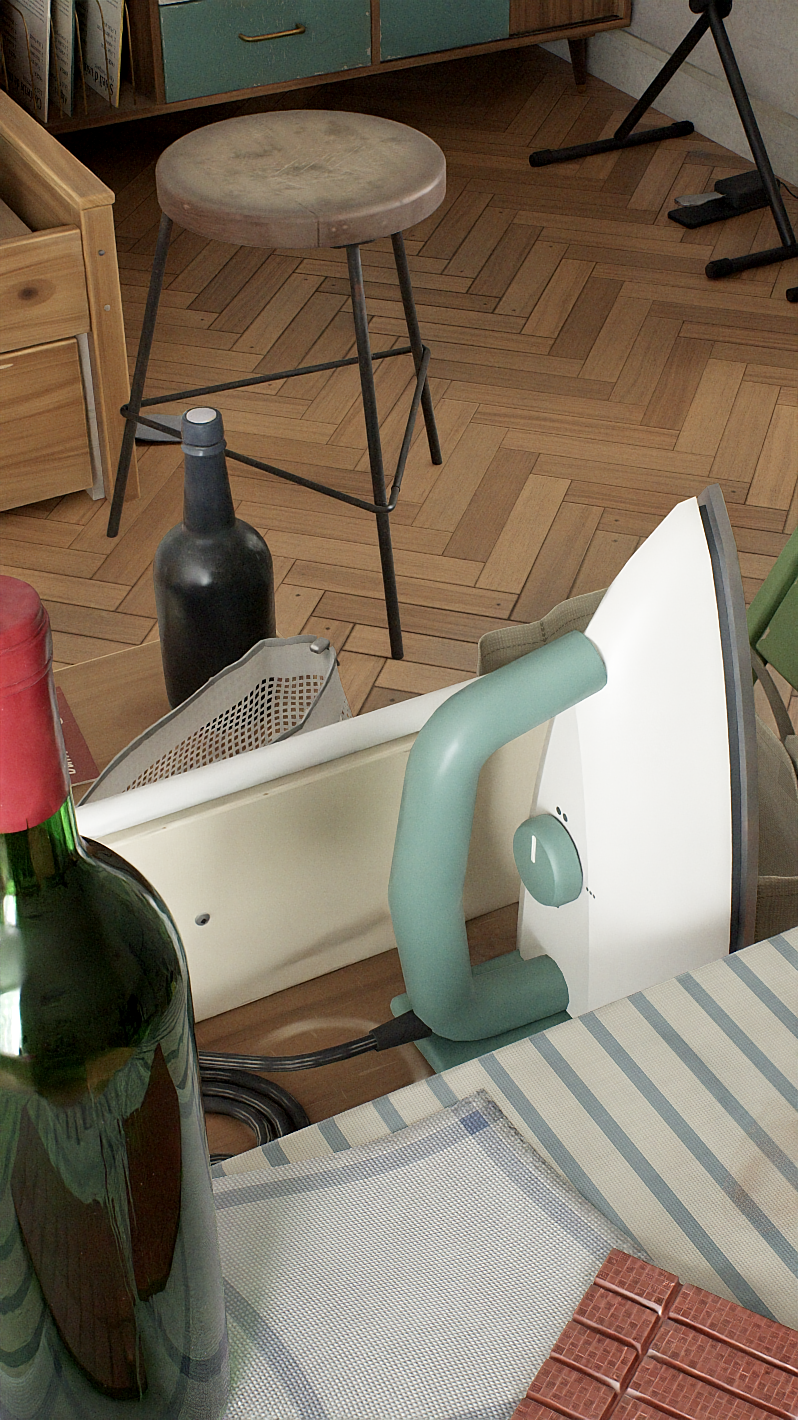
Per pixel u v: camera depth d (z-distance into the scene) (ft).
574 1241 2.157
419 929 2.547
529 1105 2.317
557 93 13.877
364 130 8.236
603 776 2.517
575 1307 2.088
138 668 4.149
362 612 8.644
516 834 2.667
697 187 12.480
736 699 2.502
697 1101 2.320
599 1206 2.197
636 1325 2.042
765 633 4.926
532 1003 2.744
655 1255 2.143
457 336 10.806
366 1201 2.204
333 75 12.641
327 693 3.635
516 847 2.679
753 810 2.563
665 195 12.379
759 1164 2.243
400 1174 2.234
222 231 7.610
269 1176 2.233
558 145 13.076
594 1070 2.361
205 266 11.574
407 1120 2.301
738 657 2.470
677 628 2.441
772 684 4.422
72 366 8.919
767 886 3.852
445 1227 2.174
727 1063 2.368
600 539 9.111
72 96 11.973
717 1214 2.187
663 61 13.395
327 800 2.708
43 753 1.448
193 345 10.746
